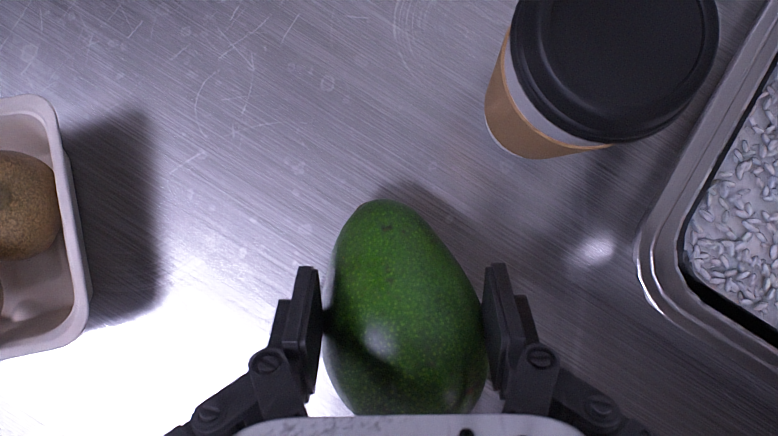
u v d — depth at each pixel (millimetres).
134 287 258
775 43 211
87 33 264
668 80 166
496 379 186
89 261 258
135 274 258
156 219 260
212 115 264
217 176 263
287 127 266
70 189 247
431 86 270
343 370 204
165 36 266
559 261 268
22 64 262
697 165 207
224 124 264
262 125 265
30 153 255
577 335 266
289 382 163
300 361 177
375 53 270
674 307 203
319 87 268
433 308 199
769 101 234
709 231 232
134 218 260
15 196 213
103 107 262
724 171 232
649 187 272
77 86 262
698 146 207
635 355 267
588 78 166
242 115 265
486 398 262
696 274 230
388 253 209
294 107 267
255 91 266
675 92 164
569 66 166
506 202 268
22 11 263
